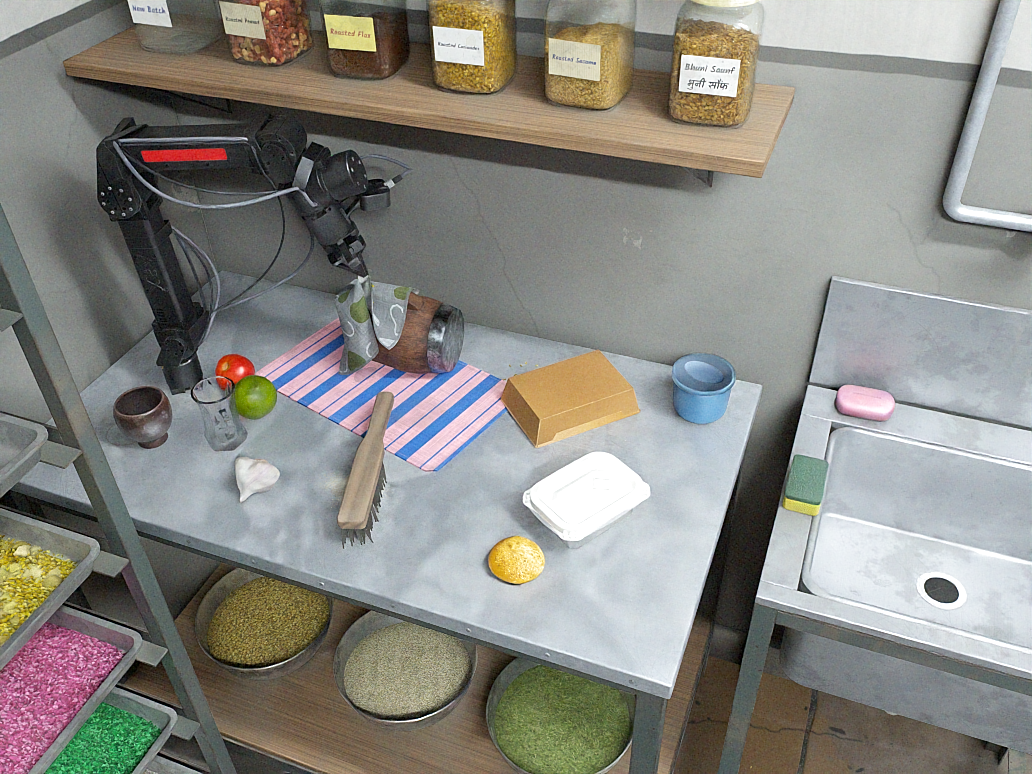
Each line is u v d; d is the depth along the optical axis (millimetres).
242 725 1813
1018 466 1397
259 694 1864
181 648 1283
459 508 1383
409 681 1803
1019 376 1412
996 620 1412
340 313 1538
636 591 1259
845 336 1479
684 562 1296
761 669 1311
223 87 1345
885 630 1179
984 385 1442
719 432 1496
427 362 1550
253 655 1865
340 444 1495
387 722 1712
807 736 1964
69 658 1235
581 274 1611
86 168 1557
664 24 1305
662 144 1161
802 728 1973
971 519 1484
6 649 1002
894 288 1405
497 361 1650
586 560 1302
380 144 1600
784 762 1916
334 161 1322
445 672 1823
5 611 1079
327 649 1942
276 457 1475
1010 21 1126
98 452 1049
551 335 1717
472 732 1791
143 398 1506
